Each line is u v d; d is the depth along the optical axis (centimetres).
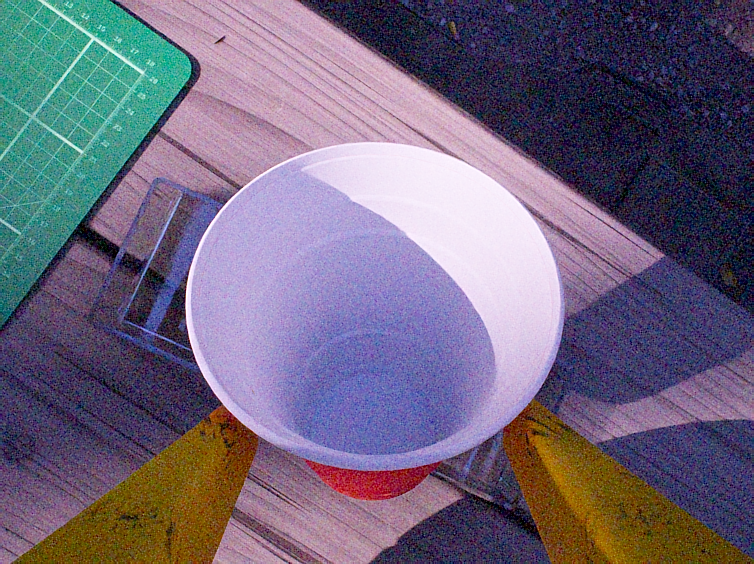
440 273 16.7
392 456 11.7
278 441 10.4
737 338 31.1
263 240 14.4
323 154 14.2
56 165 28.6
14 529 28.0
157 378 28.8
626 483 8.9
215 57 29.6
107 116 28.8
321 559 29.0
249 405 11.6
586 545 8.0
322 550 29.1
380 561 29.3
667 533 7.6
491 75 93.5
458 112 30.5
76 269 28.7
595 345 30.5
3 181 28.3
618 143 94.6
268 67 29.8
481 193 14.1
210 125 29.4
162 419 28.7
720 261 93.7
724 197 95.6
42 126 28.6
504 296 14.5
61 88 28.7
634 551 7.2
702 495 30.6
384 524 29.3
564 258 30.5
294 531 29.0
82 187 28.6
